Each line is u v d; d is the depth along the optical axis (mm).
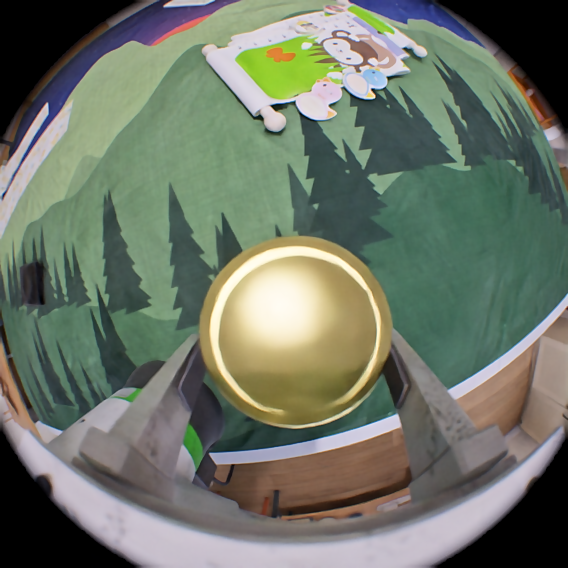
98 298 275
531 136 211
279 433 277
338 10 213
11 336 310
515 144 222
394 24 209
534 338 252
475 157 234
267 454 285
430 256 251
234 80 221
